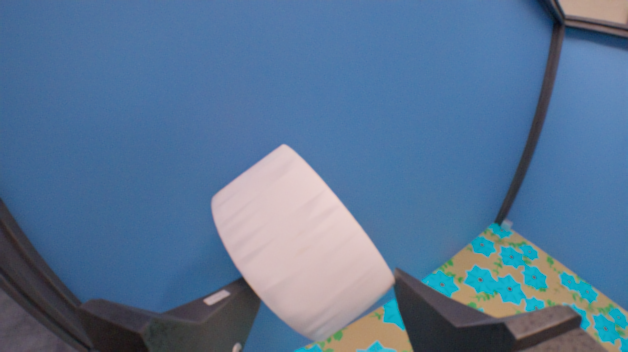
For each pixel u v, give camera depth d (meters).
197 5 0.108
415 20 0.188
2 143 0.069
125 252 0.147
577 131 0.422
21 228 0.090
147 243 0.155
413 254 0.409
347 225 0.092
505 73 0.320
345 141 0.212
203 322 0.061
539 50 0.377
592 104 0.369
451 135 0.299
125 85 0.107
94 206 0.122
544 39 0.375
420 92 0.233
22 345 0.541
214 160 0.160
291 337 0.338
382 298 0.440
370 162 0.240
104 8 0.080
